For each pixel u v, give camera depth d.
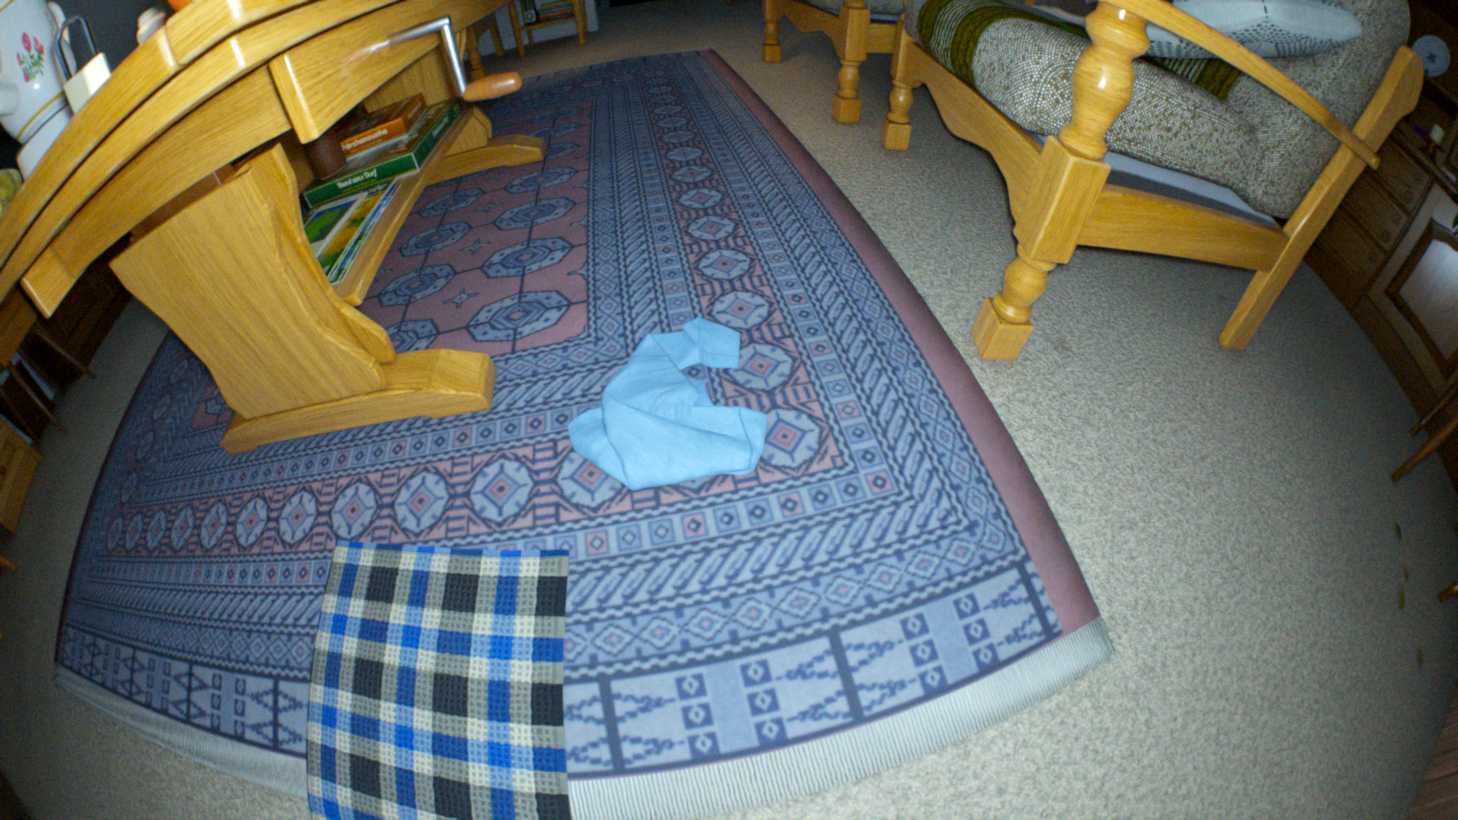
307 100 0.224
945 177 1.019
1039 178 0.464
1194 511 0.470
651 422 0.548
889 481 0.535
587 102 1.394
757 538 0.499
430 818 0.288
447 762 0.330
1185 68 0.520
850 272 0.773
